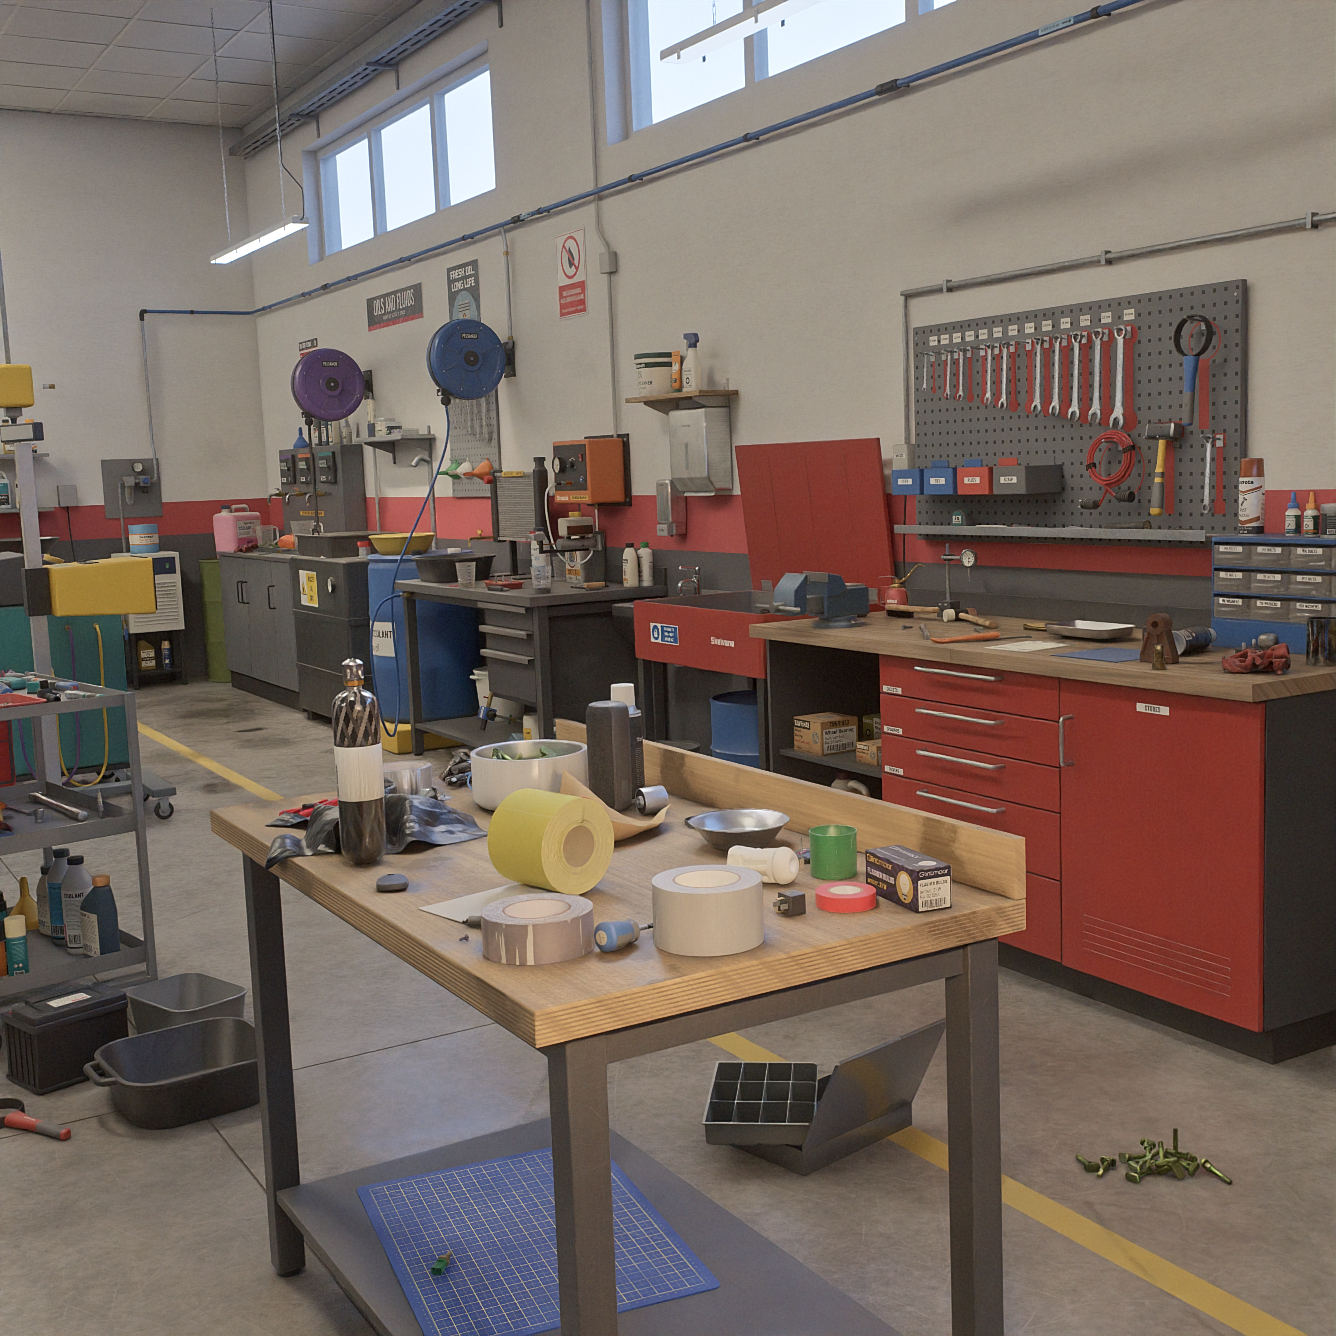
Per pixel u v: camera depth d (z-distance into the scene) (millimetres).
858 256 5660
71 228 11129
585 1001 1713
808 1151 3195
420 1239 2632
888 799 4720
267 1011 2805
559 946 1843
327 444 10452
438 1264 2514
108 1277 2903
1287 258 4146
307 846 2433
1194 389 4333
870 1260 2852
